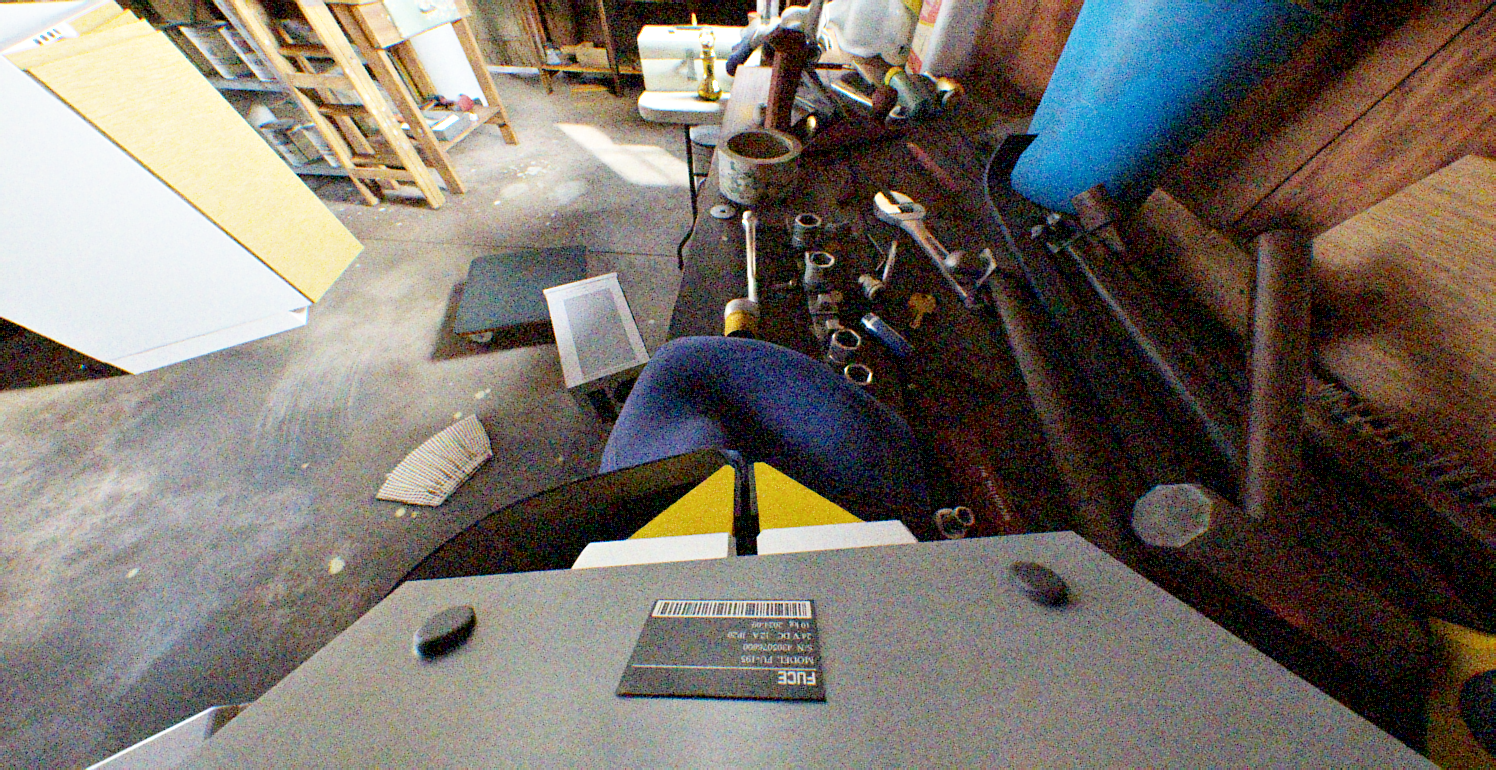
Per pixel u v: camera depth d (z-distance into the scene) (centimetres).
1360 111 30.8
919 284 35.1
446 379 140.4
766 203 42.9
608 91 342.7
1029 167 44.3
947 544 5.7
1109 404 26.0
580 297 108.1
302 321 154.4
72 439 121.8
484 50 357.6
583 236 200.0
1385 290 26.2
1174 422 26.4
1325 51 33.0
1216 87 32.1
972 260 32.7
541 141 272.3
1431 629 16.2
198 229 122.2
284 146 211.0
